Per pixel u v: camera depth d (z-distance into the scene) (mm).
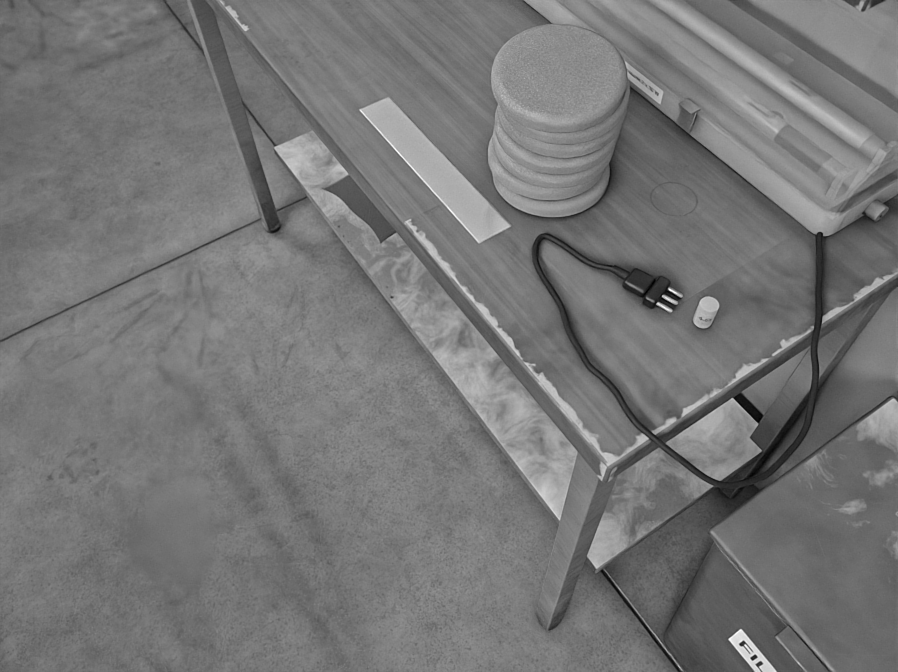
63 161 2343
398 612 1573
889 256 913
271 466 1761
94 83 2547
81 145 2380
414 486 1724
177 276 2080
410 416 1823
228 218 2193
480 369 1598
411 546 1648
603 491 954
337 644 1541
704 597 1207
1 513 1716
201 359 1929
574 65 844
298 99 1104
